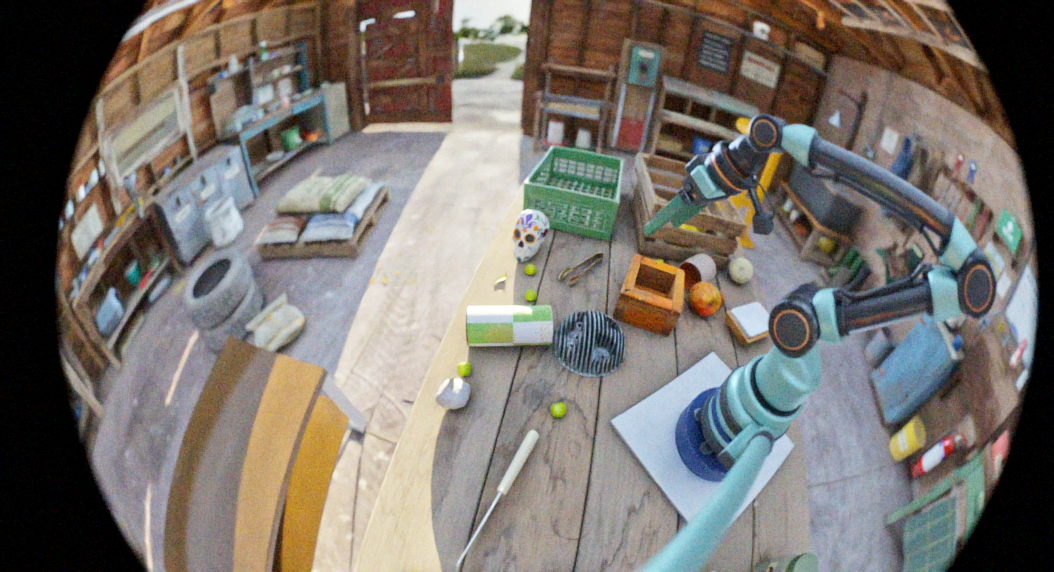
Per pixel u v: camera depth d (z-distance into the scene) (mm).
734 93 2873
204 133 1746
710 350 665
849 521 787
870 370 1535
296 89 2923
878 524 680
